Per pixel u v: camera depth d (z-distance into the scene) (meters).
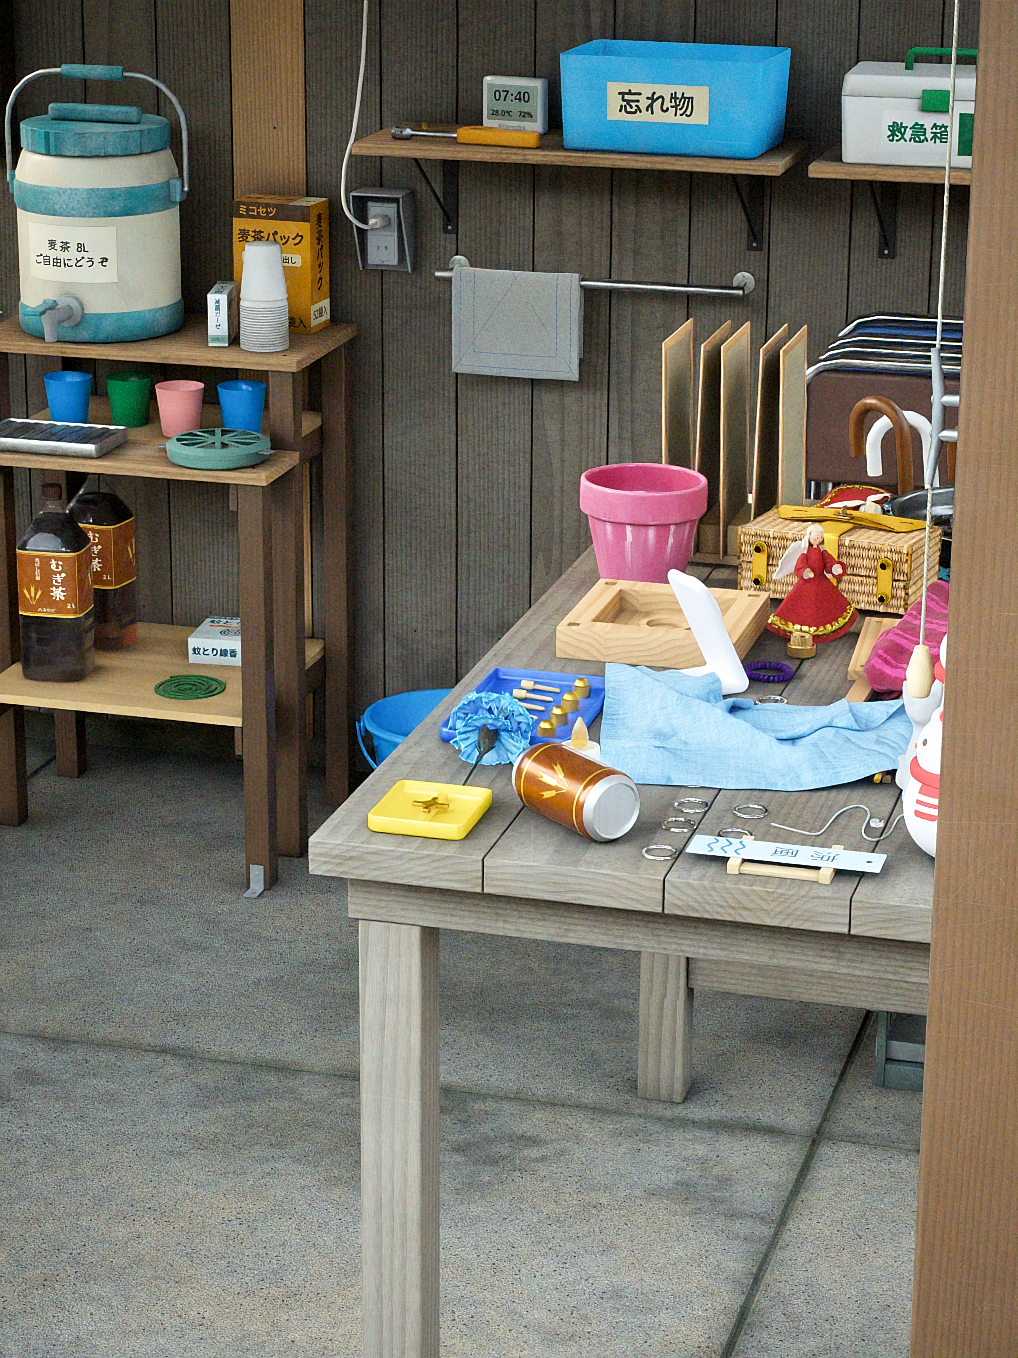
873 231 4.658
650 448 4.854
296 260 4.810
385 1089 2.887
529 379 4.875
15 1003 4.380
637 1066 4.198
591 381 4.848
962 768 2.271
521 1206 3.816
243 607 4.655
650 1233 3.753
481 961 4.532
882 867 2.718
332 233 4.892
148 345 4.753
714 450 3.665
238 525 4.618
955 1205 2.377
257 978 4.469
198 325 4.898
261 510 4.600
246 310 4.704
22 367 5.107
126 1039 4.269
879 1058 4.130
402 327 4.906
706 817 2.832
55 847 4.954
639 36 4.667
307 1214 3.793
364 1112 2.901
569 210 4.776
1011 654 2.235
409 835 2.784
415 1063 2.870
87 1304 3.582
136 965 4.510
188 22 4.853
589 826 2.743
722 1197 3.842
